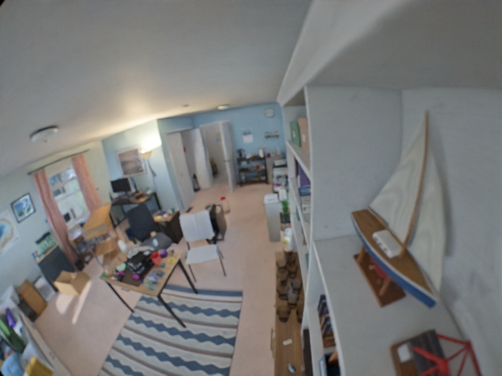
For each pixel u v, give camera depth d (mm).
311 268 555
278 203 2646
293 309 995
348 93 345
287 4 439
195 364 1112
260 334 1448
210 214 2959
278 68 1423
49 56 208
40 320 801
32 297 890
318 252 452
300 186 1049
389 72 186
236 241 3055
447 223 219
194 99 2384
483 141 112
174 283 2207
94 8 174
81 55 353
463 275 147
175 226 3021
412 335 161
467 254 149
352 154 401
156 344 1272
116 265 1554
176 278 2302
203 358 1186
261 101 4265
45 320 874
